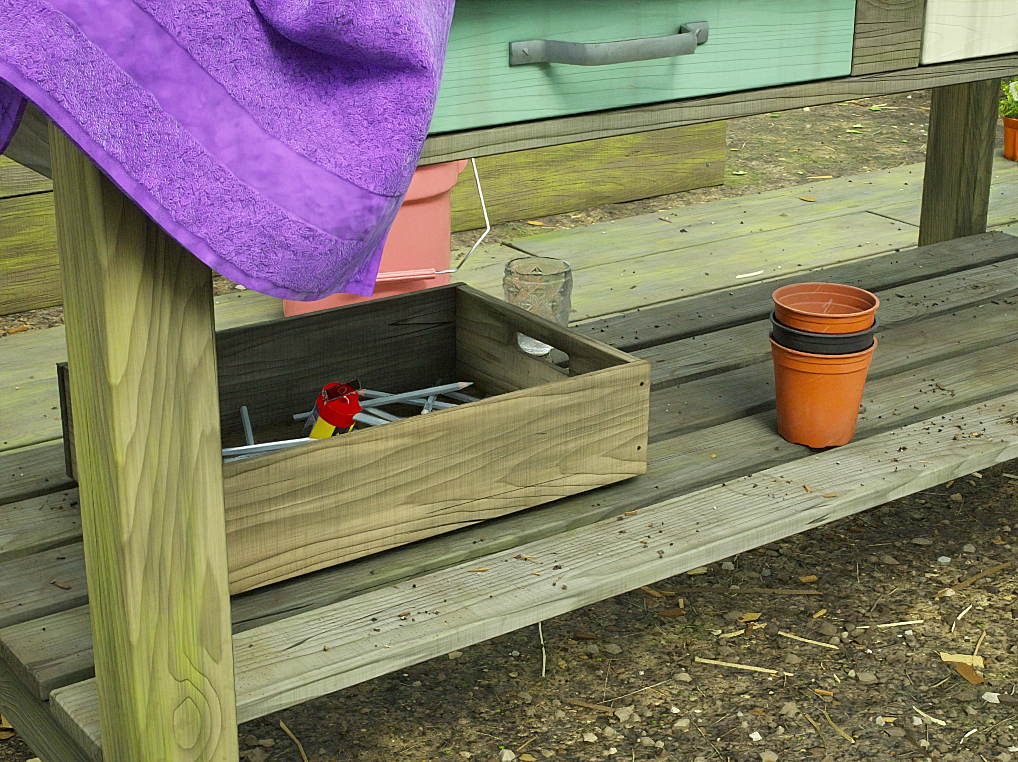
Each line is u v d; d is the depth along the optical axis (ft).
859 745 5.446
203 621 3.562
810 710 5.654
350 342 5.601
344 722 5.564
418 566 4.718
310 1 3.035
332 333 5.550
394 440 4.615
